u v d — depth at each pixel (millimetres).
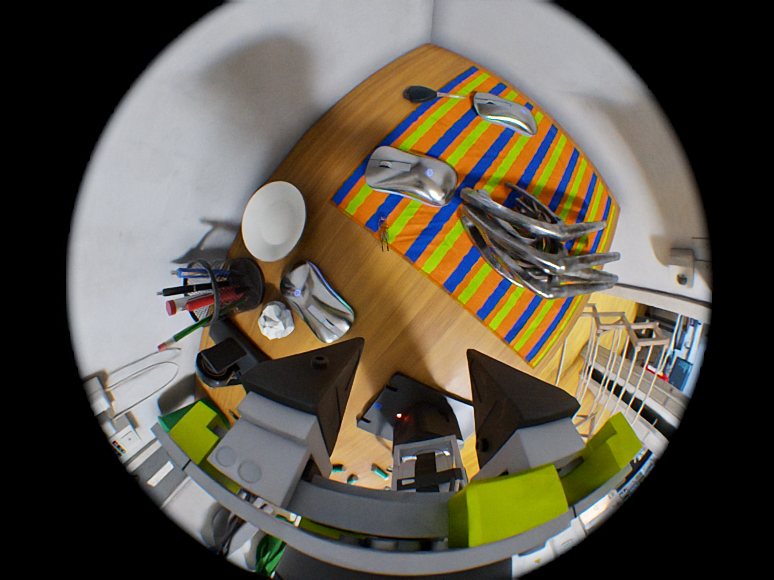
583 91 92
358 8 67
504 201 222
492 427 51
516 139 208
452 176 208
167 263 144
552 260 148
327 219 241
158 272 133
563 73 93
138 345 112
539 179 213
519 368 246
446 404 248
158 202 94
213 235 207
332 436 53
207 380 169
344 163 231
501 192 221
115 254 54
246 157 176
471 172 221
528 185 216
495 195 223
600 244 213
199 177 131
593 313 697
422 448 187
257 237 236
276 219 237
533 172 213
